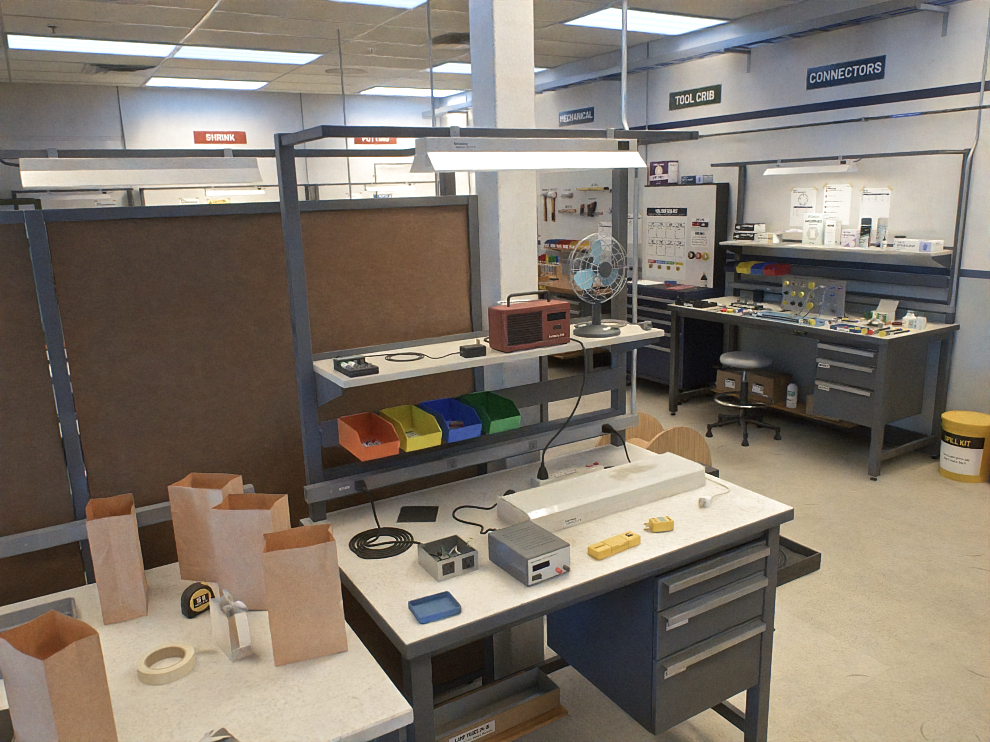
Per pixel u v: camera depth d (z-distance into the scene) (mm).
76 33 5659
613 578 1846
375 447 1991
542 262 8071
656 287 6433
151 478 2047
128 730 1401
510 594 1753
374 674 1542
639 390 6906
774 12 5608
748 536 2158
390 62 7334
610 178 7390
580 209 7820
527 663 2793
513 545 1822
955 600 3323
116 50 6294
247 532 1743
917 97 4811
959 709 2643
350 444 2055
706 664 2149
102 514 1837
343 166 9708
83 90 8114
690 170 6539
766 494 4515
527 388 2442
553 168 1930
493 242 2435
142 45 6127
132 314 1949
